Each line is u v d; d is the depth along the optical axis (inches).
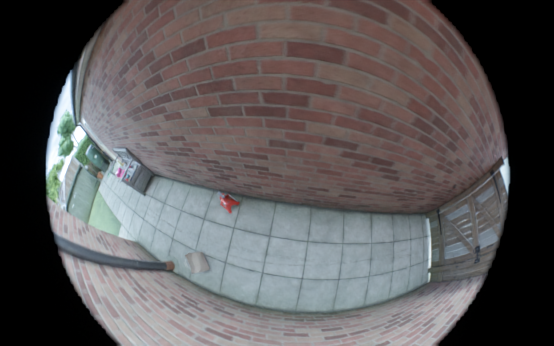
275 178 45.65
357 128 22.19
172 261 46.31
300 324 27.20
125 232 49.13
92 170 64.65
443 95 7.20
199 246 52.86
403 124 17.22
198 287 40.39
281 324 26.95
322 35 10.04
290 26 9.69
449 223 28.80
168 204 63.69
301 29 9.87
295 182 45.63
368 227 55.93
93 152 52.48
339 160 31.57
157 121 27.68
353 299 37.42
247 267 49.13
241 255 51.95
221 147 35.46
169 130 31.09
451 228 25.89
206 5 5.47
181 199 65.69
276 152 33.69
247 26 9.92
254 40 11.98
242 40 11.94
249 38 11.68
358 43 9.37
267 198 64.65
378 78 12.66
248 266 49.39
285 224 59.48
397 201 44.94
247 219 60.85
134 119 26.29
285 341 17.04
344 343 12.50
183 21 6.81
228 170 46.72
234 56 14.30
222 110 24.24
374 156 27.15
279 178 45.16
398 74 10.37
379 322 17.01
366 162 29.71
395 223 54.81
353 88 15.79
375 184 37.28
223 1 5.55
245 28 10.19
